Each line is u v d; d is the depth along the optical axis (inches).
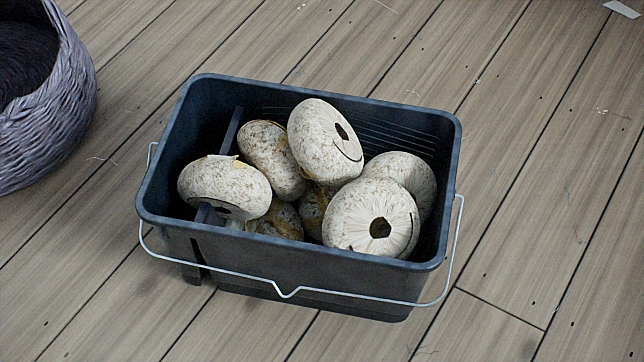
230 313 47.96
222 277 46.90
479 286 49.41
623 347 47.10
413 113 46.34
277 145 45.28
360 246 42.08
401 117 46.69
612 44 62.53
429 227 47.89
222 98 48.32
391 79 59.76
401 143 47.96
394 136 47.71
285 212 48.14
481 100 58.68
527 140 56.48
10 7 60.31
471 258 50.60
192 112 47.95
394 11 64.21
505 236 51.64
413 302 45.07
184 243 43.66
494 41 62.43
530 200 53.39
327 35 62.44
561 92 59.32
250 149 45.57
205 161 43.91
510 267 50.26
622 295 49.18
